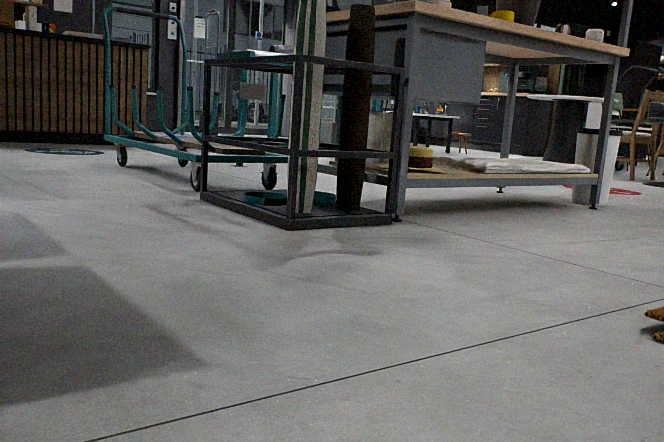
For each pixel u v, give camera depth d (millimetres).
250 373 1022
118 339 1126
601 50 3209
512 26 2767
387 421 894
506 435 878
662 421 955
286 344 1160
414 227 2508
